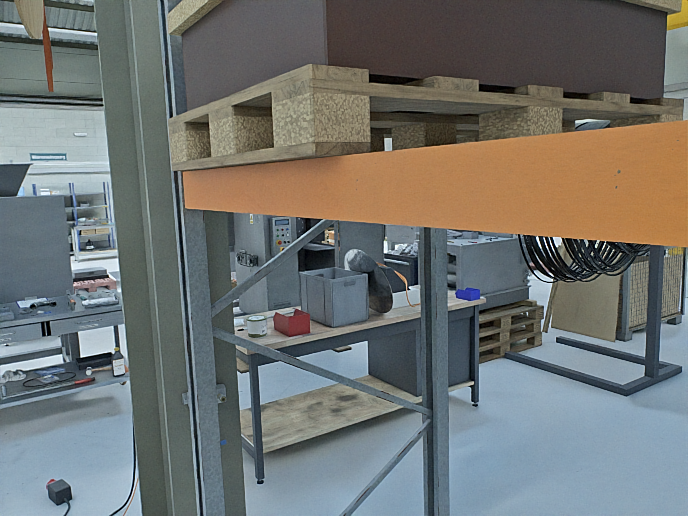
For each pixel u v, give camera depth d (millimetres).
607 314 5891
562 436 3814
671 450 3577
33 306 4403
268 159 1033
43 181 14947
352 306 3601
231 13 1222
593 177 549
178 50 1615
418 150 761
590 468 3394
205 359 1755
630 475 3302
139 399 2691
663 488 3158
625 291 5759
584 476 3307
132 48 2502
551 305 6255
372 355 4485
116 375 4452
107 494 3300
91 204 15658
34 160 14782
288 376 5174
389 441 3829
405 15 1005
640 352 5497
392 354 4254
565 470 3380
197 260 1708
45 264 4797
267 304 5400
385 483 3306
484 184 668
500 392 4616
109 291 4952
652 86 1478
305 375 5184
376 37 975
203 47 1386
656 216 502
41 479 3500
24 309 4332
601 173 541
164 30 1681
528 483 3253
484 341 5609
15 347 6471
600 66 1343
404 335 4102
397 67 1007
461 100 1061
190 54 1471
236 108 1158
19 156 14587
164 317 2081
